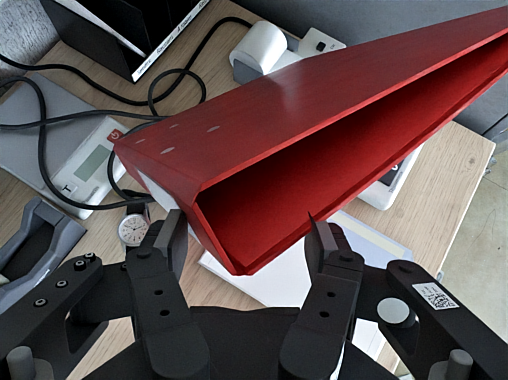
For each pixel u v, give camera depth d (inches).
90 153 20.36
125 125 22.00
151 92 22.30
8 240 18.34
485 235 57.07
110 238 19.78
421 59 8.04
